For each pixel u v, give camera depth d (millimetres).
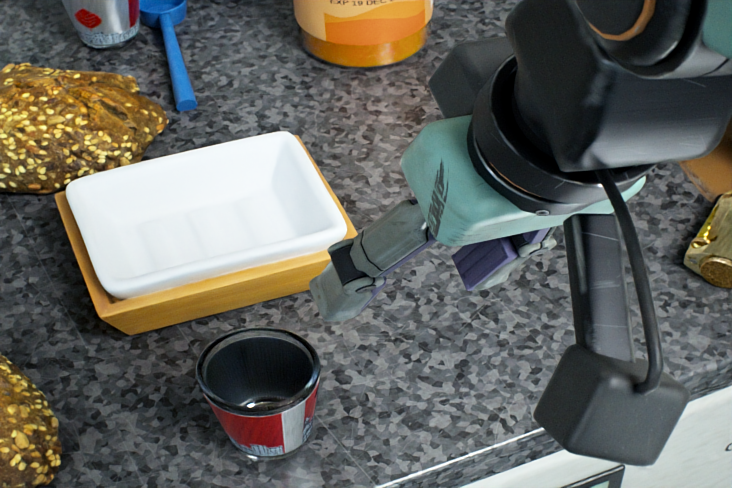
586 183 342
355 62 826
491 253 461
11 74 799
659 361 310
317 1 795
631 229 324
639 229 732
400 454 639
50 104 761
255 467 637
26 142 752
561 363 334
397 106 808
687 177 758
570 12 307
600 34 285
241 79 831
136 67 843
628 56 282
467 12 869
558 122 320
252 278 671
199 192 724
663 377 326
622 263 340
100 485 632
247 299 694
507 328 689
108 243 687
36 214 758
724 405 724
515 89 339
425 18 821
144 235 710
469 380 667
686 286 703
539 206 363
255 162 726
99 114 763
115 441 650
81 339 694
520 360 674
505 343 682
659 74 279
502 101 351
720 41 258
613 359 329
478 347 681
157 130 788
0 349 691
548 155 347
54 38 869
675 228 732
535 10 321
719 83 312
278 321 698
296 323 696
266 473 634
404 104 809
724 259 687
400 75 827
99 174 707
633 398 318
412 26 814
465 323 692
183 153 716
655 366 309
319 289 459
